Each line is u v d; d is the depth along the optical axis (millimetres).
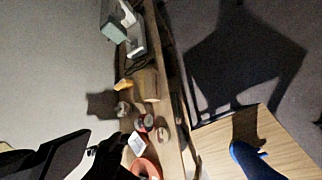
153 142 498
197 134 573
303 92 810
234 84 1054
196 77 1272
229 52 1149
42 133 355
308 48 852
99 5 806
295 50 888
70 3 586
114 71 754
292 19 946
